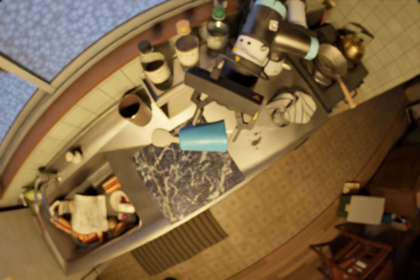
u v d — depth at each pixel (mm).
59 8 210
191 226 1408
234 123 700
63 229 703
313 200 1432
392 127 1520
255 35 256
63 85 411
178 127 698
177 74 549
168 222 654
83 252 778
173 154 685
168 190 668
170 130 696
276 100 671
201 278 1347
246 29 260
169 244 1386
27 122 403
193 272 1356
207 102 335
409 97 1534
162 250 1377
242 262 1368
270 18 238
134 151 688
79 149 689
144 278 1340
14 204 564
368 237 1355
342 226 1389
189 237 1394
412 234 1108
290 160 1478
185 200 664
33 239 574
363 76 739
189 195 666
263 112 706
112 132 698
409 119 1494
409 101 1566
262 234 1401
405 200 820
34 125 418
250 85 295
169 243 1387
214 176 675
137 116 580
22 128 399
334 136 1504
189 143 360
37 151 480
